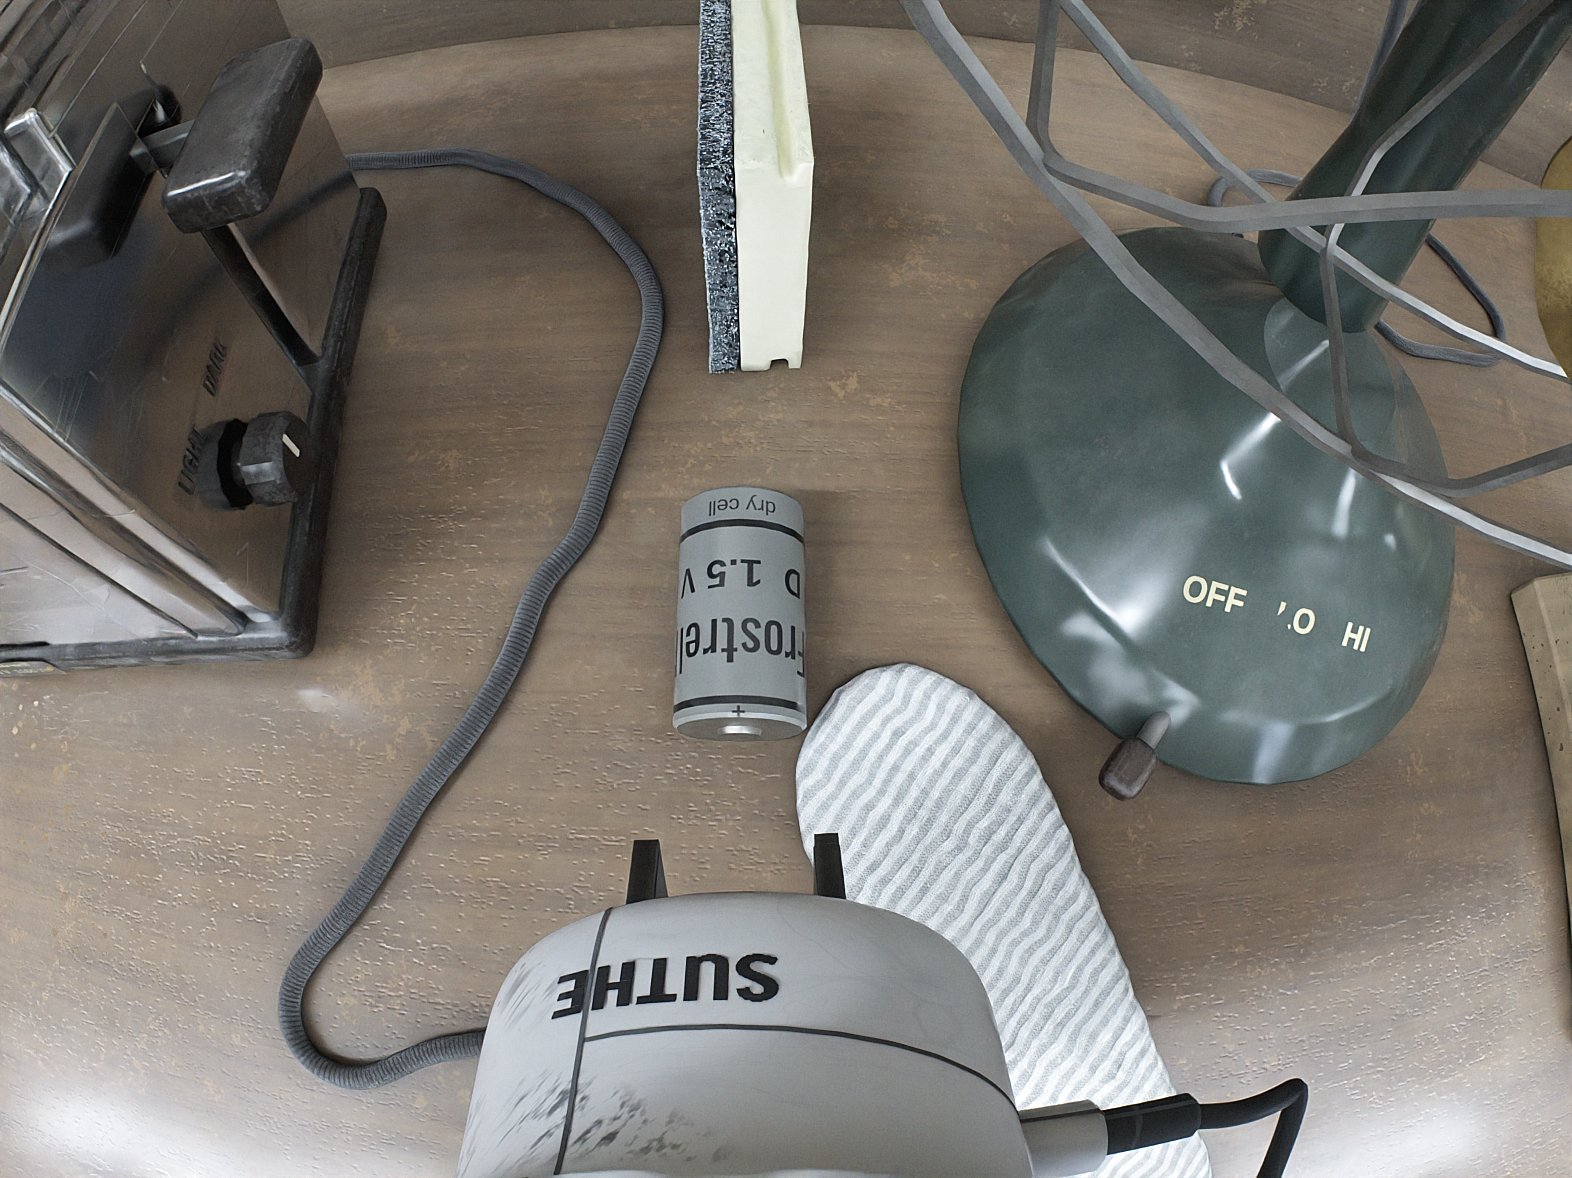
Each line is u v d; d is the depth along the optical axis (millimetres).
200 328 178
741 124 200
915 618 257
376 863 224
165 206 142
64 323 125
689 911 118
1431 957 224
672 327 286
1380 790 242
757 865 235
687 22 339
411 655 250
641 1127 87
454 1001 220
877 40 340
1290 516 212
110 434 145
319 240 242
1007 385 255
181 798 233
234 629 220
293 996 212
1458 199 65
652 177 308
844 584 260
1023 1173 92
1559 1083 205
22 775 231
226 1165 197
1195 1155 204
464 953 224
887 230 302
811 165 197
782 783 242
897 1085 95
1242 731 226
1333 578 215
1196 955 227
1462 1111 206
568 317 287
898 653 254
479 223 301
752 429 275
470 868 232
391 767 240
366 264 273
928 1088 96
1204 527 220
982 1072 103
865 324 288
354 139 319
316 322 245
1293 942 228
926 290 293
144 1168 193
